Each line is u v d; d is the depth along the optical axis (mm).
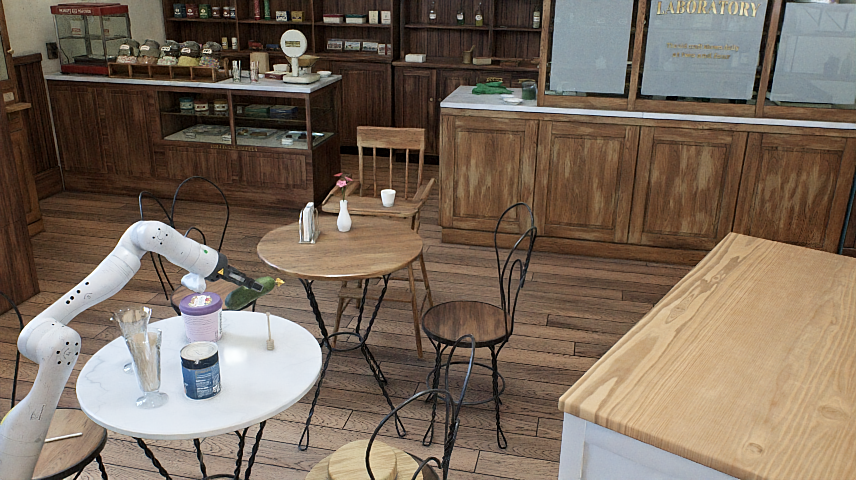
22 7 5233
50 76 5449
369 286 4159
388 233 2831
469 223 4726
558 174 4488
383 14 6495
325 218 2986
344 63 6604
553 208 4568
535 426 2927
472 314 2828
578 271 4391
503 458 2737
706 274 2095
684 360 1642
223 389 1798
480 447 2797
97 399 1752
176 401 1747
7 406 3018
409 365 3356
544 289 4146
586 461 1516
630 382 1553
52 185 5661
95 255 4547
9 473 1501
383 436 2855
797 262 2186
